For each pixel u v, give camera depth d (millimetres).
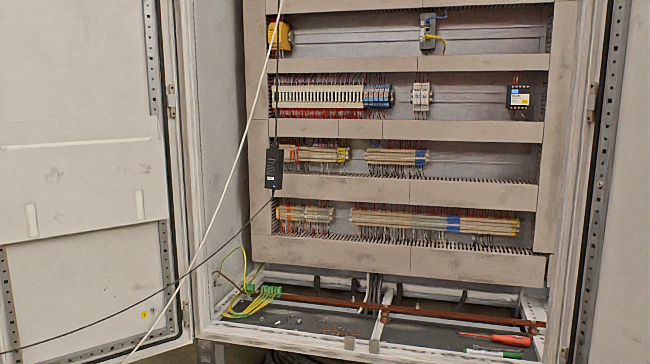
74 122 1072
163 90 1179
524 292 1535
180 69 1227
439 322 1430
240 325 1372
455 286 1590
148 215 1174
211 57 1421
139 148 1135
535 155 1445
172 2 1208
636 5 865
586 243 994
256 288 1720
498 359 1192
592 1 950
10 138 1005
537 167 1448
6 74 998
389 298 1579
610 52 919
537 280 1419
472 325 1411
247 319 1443
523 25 1376
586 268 1010
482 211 1482
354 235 1604
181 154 1286
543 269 1408
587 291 996
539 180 1363
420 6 1352
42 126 1036
